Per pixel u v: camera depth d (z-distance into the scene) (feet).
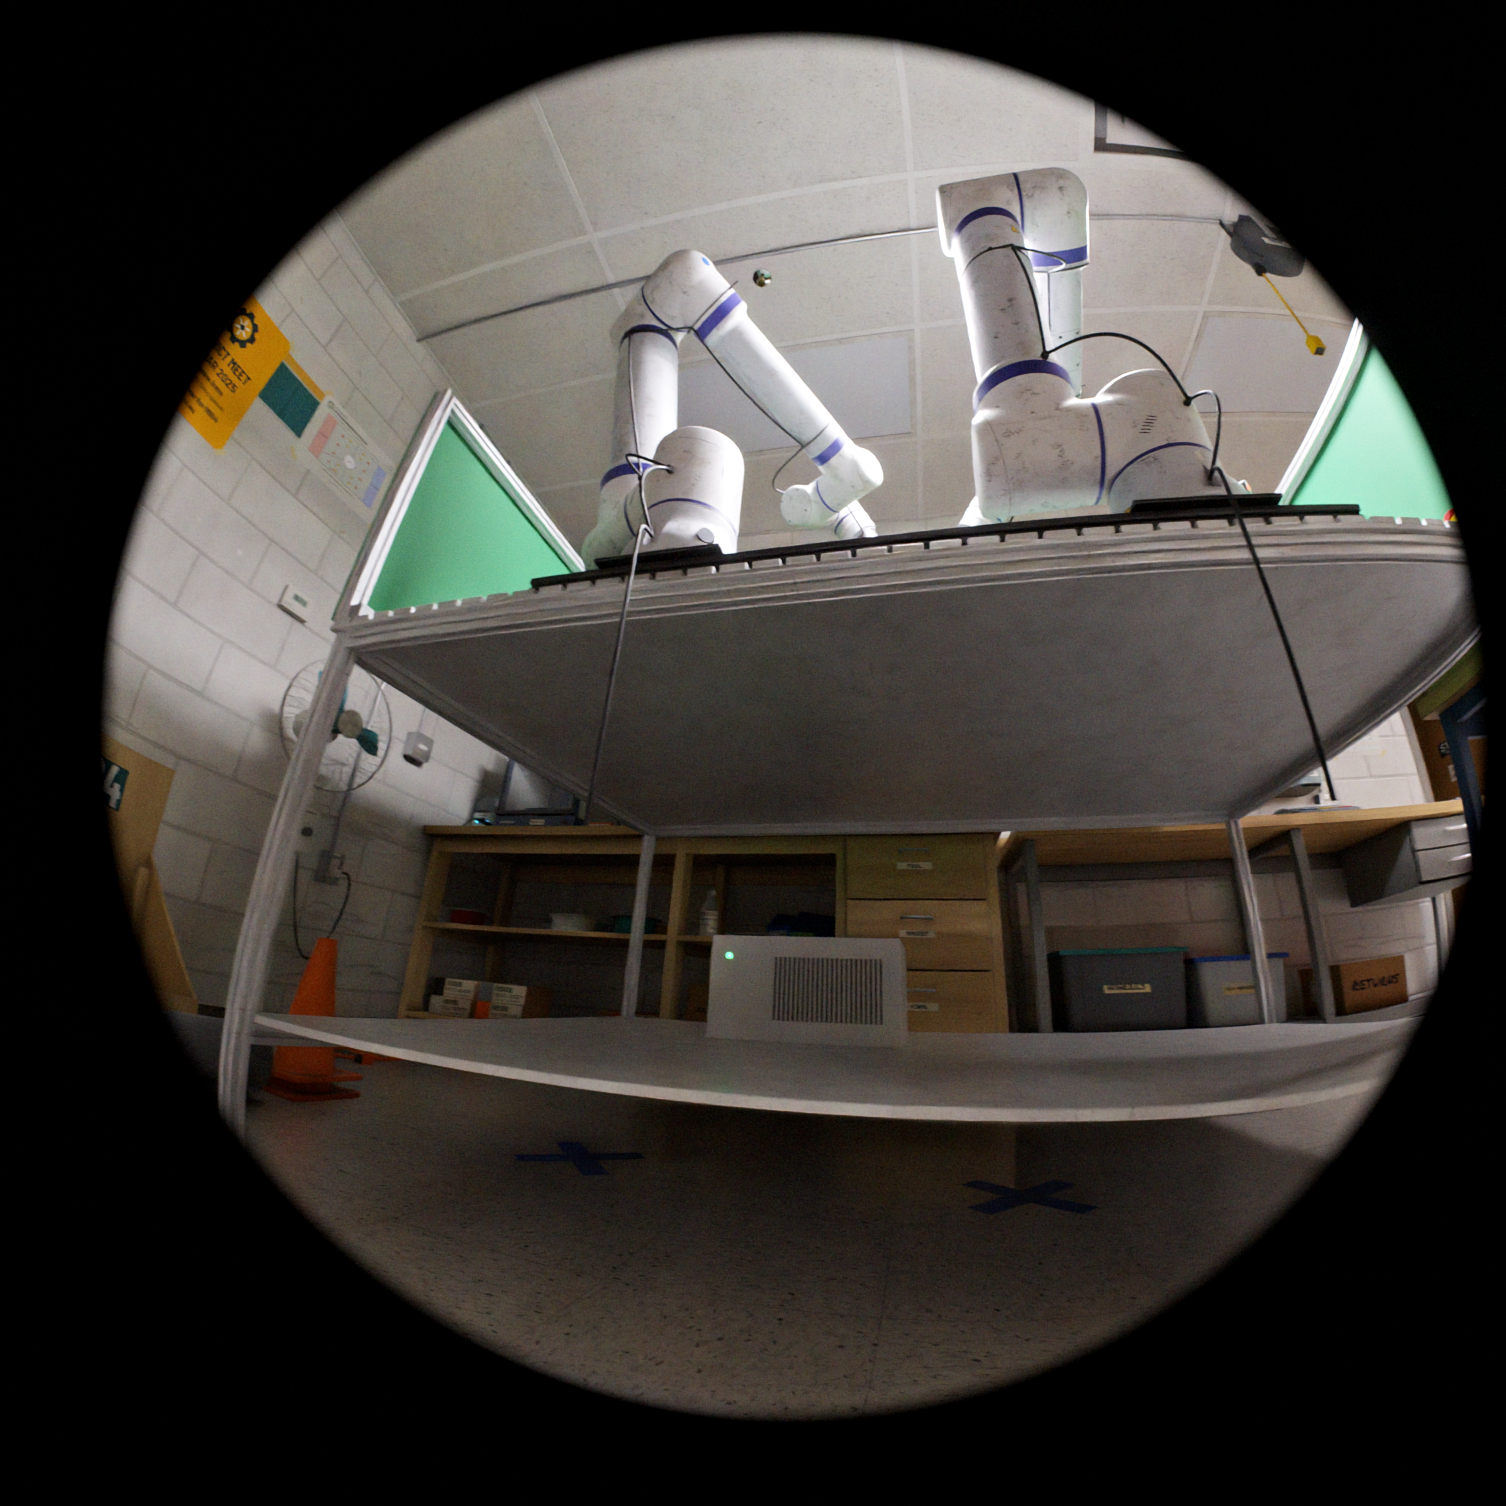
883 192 6.412
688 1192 2.969
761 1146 4.022
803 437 4.518
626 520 3.291
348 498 7.066
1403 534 2.050
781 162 6.142
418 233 6.666
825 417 4.471
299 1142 2.725
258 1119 2.874
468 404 9.251
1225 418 8.843
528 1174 2.998
